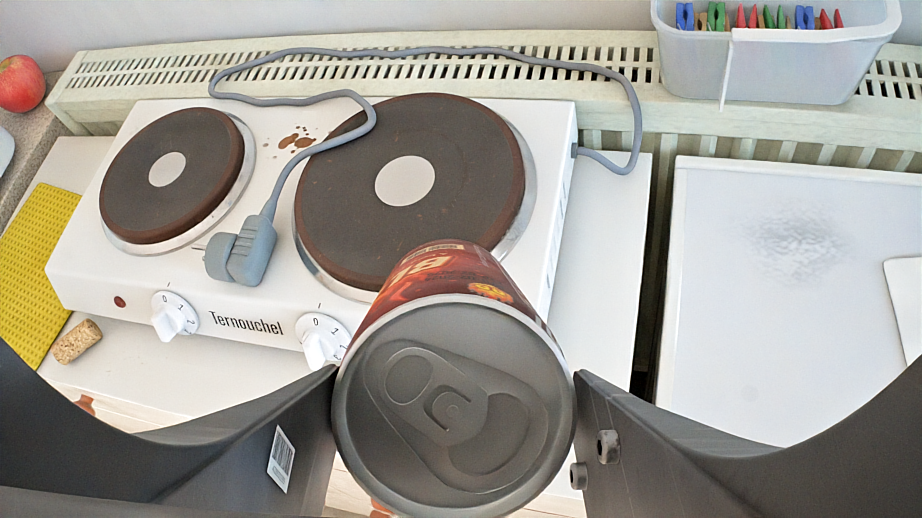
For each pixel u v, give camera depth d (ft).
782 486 0.187
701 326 1.481
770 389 1.371
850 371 1.345
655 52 1.703
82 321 1.812
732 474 0.222
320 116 1.816
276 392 0.376
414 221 1.486
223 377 1.693
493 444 0.456
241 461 0.279
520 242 1.461
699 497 0.243
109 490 0.177
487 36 1.875
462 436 0.448
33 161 2.399
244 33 2.227
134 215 1.714
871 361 1.343
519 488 0.459
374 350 0.444
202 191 1.697
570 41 1.790
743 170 1.658
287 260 1.583
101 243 1.770
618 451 0.355
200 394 1.682
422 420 0.446
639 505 0.319
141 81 2.343
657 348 1.871
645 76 1.794
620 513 0.353
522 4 1.857
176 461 0.222
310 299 1.510
